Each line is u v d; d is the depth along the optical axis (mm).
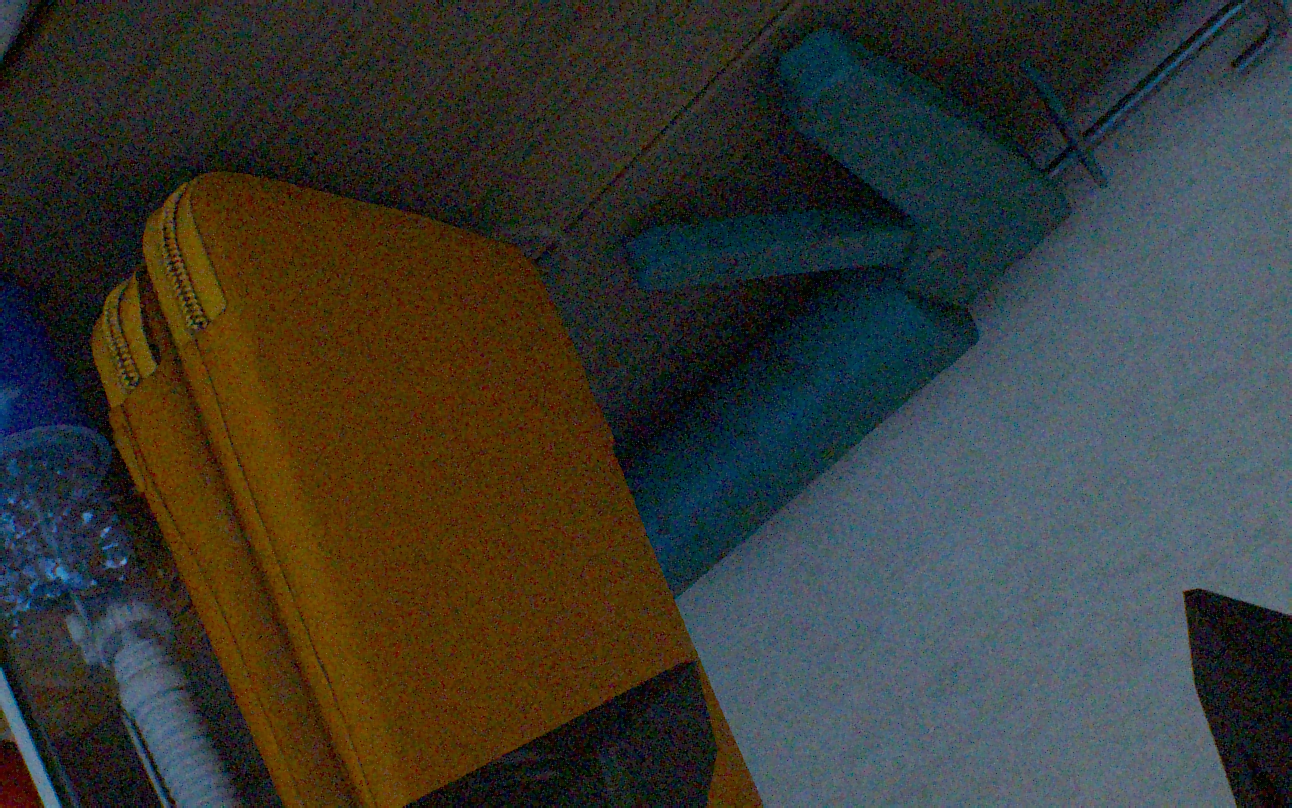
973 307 611
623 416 595
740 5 406
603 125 420
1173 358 568
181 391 321
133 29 299
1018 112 556
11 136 304
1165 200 571
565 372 412
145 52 306
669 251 466
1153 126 574
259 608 307
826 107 432
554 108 401
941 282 545
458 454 351
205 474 315
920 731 618
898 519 626
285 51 329
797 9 423
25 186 319
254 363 312
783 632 652
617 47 393
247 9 312
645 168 451
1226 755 136
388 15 337
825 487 644
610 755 131
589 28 380
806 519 648
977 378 609
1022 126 569
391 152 379
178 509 317
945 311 561
